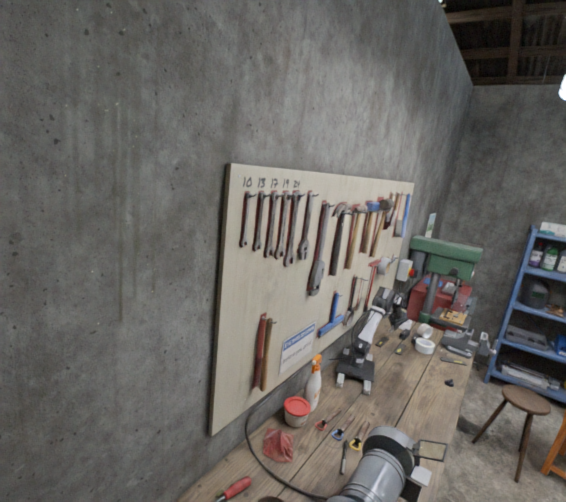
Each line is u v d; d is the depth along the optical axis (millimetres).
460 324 2530
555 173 3112
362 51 1278
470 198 3571
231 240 899
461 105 3131
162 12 611
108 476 771
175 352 857
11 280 519
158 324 789
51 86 500
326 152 1241
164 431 893
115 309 685
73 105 531
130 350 740
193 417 981
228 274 923
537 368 3417
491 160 3406
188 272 827
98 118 567
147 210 691
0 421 552
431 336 2301
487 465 2340
